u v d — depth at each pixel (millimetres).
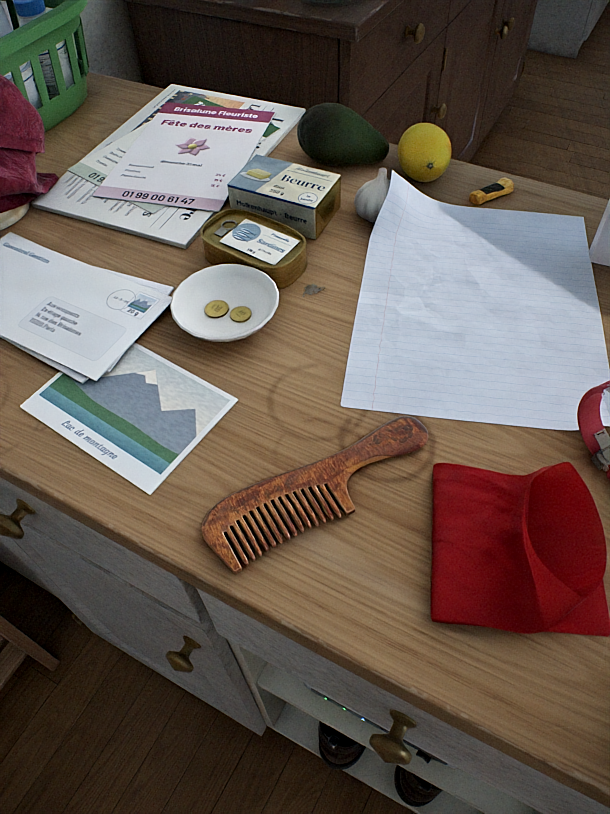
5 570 1322
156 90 831
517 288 570
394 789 976
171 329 554
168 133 744
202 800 1052
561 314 548
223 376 519
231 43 1059
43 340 542
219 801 1050
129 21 1144
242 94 1126
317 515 439
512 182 652
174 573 440
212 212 647
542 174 2138
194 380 516
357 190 672
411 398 498
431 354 525
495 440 471
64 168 722
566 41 2639
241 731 1117
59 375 524
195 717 1134
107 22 1100
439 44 1334
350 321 553
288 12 956
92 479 463
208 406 499
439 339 535
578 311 550
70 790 1066
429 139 632
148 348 541
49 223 658
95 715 1141
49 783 1073
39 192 656
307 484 441
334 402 499
